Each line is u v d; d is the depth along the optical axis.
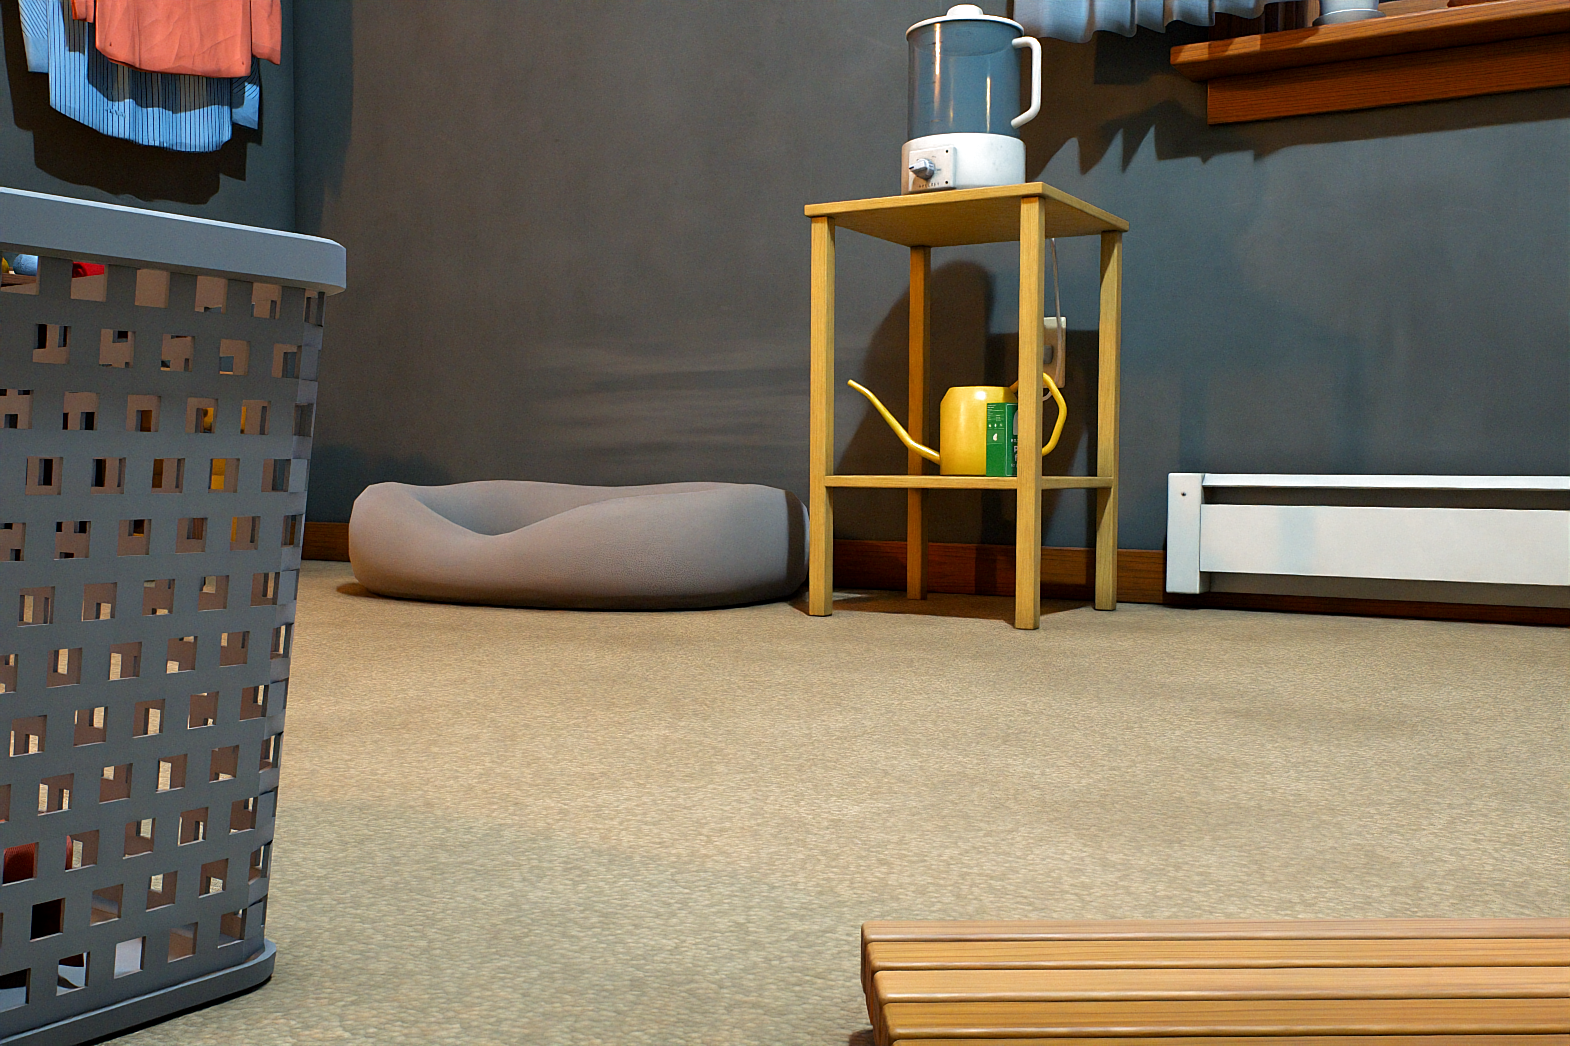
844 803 0.929
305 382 0.590
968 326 2.472
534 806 0.916
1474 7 1.960
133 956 0.618
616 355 2.849
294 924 0.678
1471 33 2.003
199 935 0.572
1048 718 1.251
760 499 2.249
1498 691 1.419
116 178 2.913
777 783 0.987
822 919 0.690
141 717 0.666
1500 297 2.061
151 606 0.664
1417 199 2.110
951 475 2.083
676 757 1.074
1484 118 2.062
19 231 0.482
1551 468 2.036
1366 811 0.915
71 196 2.833
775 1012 0.572
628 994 0.591
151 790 0.549
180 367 0.658
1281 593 2.211
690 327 2.759
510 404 2.990
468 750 1.096
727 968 0.622
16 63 2.732
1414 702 1.349
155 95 2.836
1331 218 2.171
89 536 0.519
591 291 2.874
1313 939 0.535
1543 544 1.972
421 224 3.096
